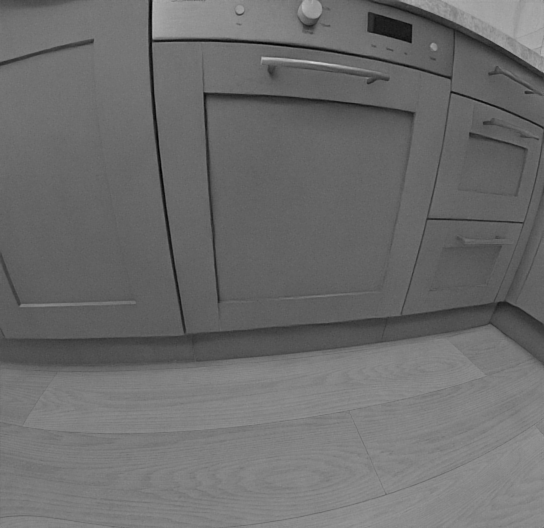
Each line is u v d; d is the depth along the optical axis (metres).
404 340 0.769
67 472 0.362
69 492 0.327
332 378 0.629
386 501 0.355
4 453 0.350
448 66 0.402
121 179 0.406
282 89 0.391
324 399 0.568
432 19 0.362
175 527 0.314
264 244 0.513
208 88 0.374
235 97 0.392
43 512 0.279
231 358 0.685
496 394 0.544
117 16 0.297
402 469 0.407
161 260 0.480
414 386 0.596
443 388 0.583
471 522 0.285
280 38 0.354
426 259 0.588
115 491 0.352
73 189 0.403
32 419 0.447
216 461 0.428
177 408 0.533
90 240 0.446
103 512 0.312
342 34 0.362
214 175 0.441
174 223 0.457
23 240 0.420
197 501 0.358
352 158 0.466
